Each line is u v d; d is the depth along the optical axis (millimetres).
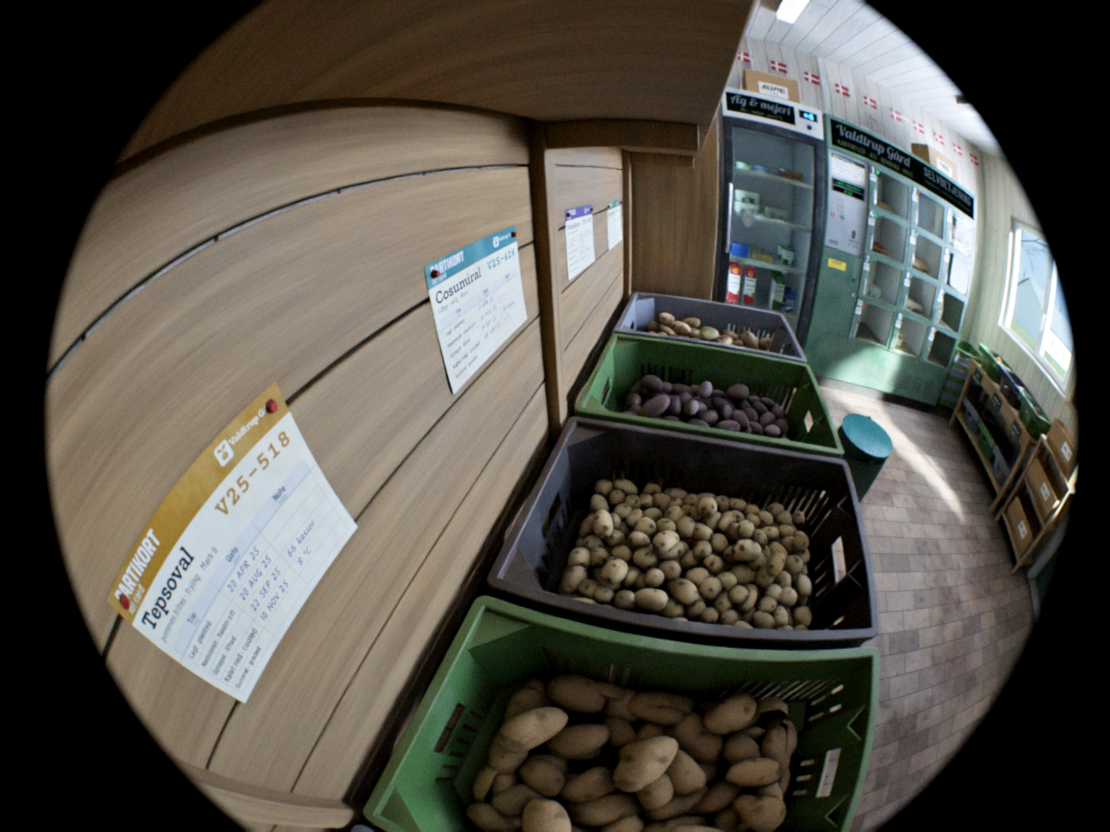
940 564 963
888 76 659
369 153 215
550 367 694
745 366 990
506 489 614
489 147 371
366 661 297
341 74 102
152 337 95
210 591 137
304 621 224
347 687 266
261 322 177
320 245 207
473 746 404
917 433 1740
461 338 416
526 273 552
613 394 1072
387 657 333
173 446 120
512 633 434
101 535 53
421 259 322
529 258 552
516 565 520
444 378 400
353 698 268
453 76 167
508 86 218
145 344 91
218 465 155
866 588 393
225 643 137
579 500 797
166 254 88
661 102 277
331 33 53
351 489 284
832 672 333
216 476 153
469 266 402
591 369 1067
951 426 1716
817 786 201
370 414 298
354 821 167
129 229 52
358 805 200
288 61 57
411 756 277
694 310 1348
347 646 273
